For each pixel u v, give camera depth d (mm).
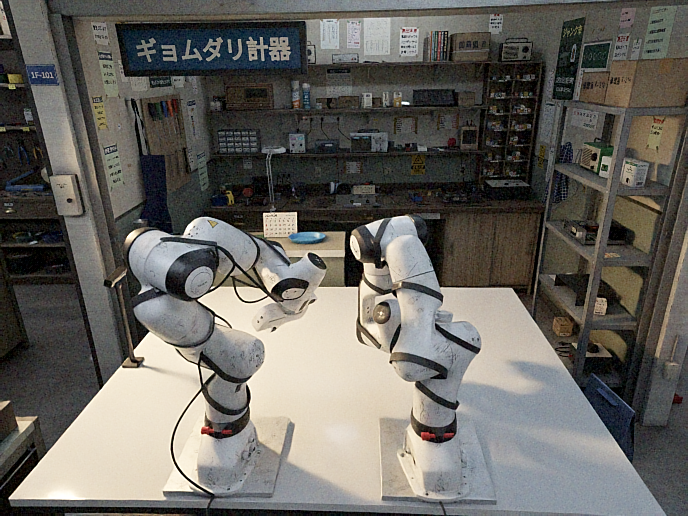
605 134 2859
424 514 1224
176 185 3269
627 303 2679
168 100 3154
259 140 4061
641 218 2544
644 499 1217
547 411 1520
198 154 3771
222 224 1062
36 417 1541
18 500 1260
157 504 1244
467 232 3789
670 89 2161
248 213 3735
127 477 1309
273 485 1249
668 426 2520
